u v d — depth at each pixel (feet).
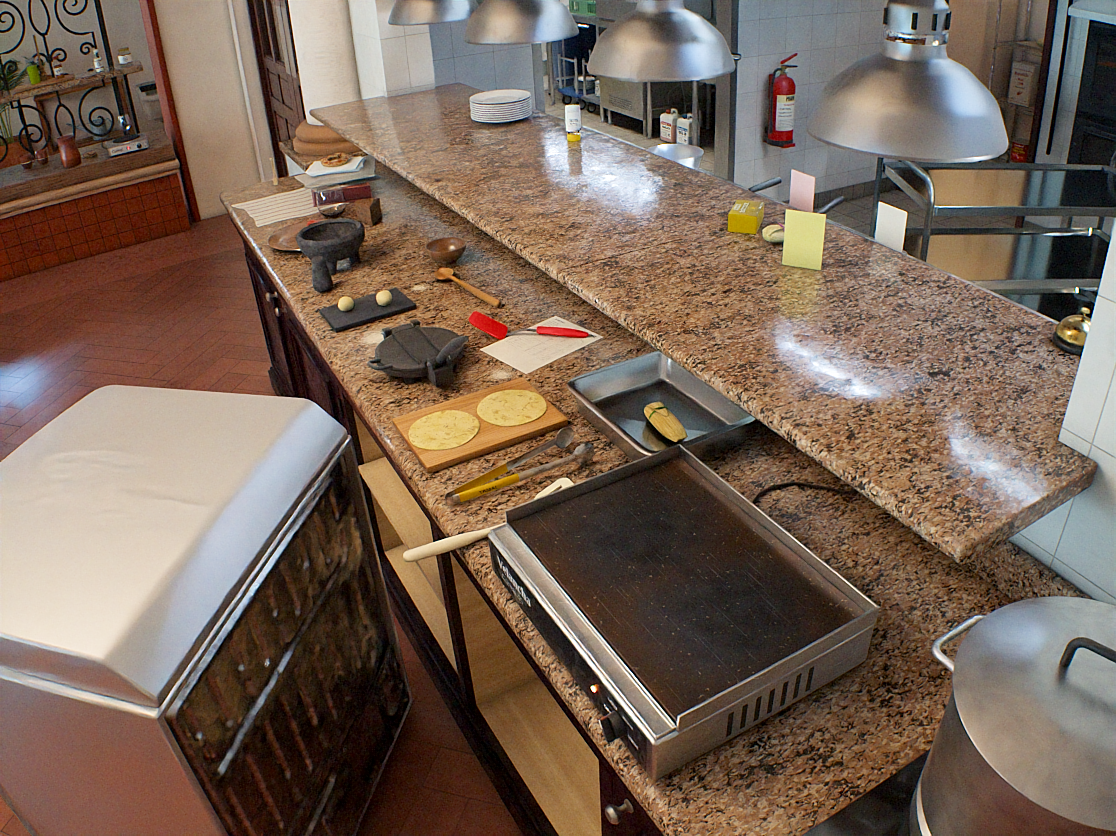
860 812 2.963
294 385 10.249
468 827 6.368
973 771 2.352
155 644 3.988
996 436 3.733
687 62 5.557
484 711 6.854
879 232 5.714
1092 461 3.527
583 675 3.703
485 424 5.639
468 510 4.975
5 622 3.953
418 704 7.422
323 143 11.605
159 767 4.102
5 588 4.169
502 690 6.982
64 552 4.414
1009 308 4.807
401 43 10.339
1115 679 2.331
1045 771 2.160
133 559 4.353
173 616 4.141
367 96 11.301
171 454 5.188
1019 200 9.516
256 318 14.366
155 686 3.865
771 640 3.611
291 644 5.255
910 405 3.987
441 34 12.225
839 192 17.662
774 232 5.661
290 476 5.190
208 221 19.030
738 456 5.286
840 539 4.587
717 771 3.424
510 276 7.790
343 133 9.158
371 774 6.539
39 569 4.297
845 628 3.558
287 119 16.739
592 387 5.828
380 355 6.296
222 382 12.537
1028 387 4.068
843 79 4.164
